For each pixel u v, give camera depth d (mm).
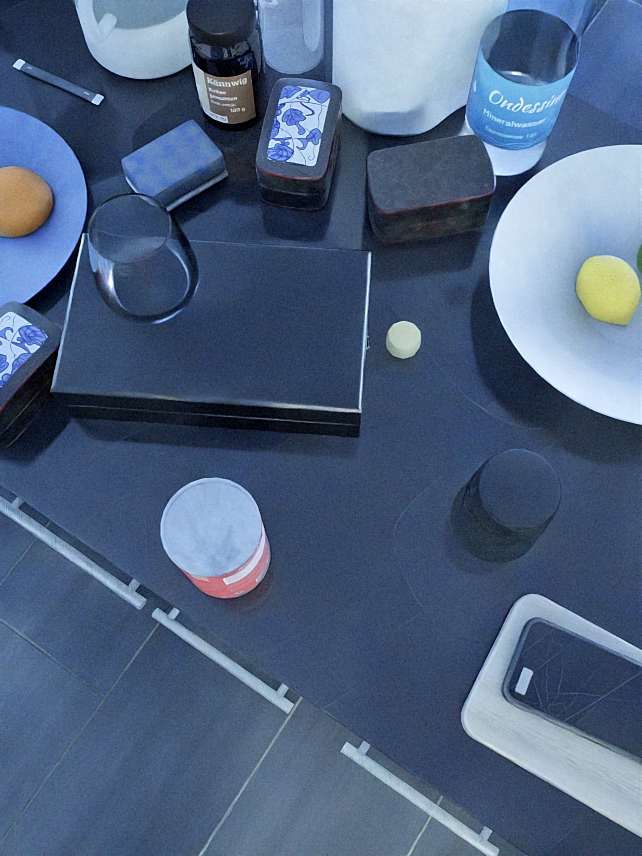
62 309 809
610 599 711
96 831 1468
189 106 891
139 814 1477
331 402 702
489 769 665
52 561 1632
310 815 1475
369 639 700
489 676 672
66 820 1474
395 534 731
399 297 811
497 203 848
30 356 724
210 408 720
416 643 699
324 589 715
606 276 747
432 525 734
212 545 621
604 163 804
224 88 814
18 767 1504
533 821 652
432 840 1460
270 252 753
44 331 735
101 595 1609
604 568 720
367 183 790
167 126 883
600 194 809
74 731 1525
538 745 655
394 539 730
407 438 762
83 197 833
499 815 654
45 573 1624
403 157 788
